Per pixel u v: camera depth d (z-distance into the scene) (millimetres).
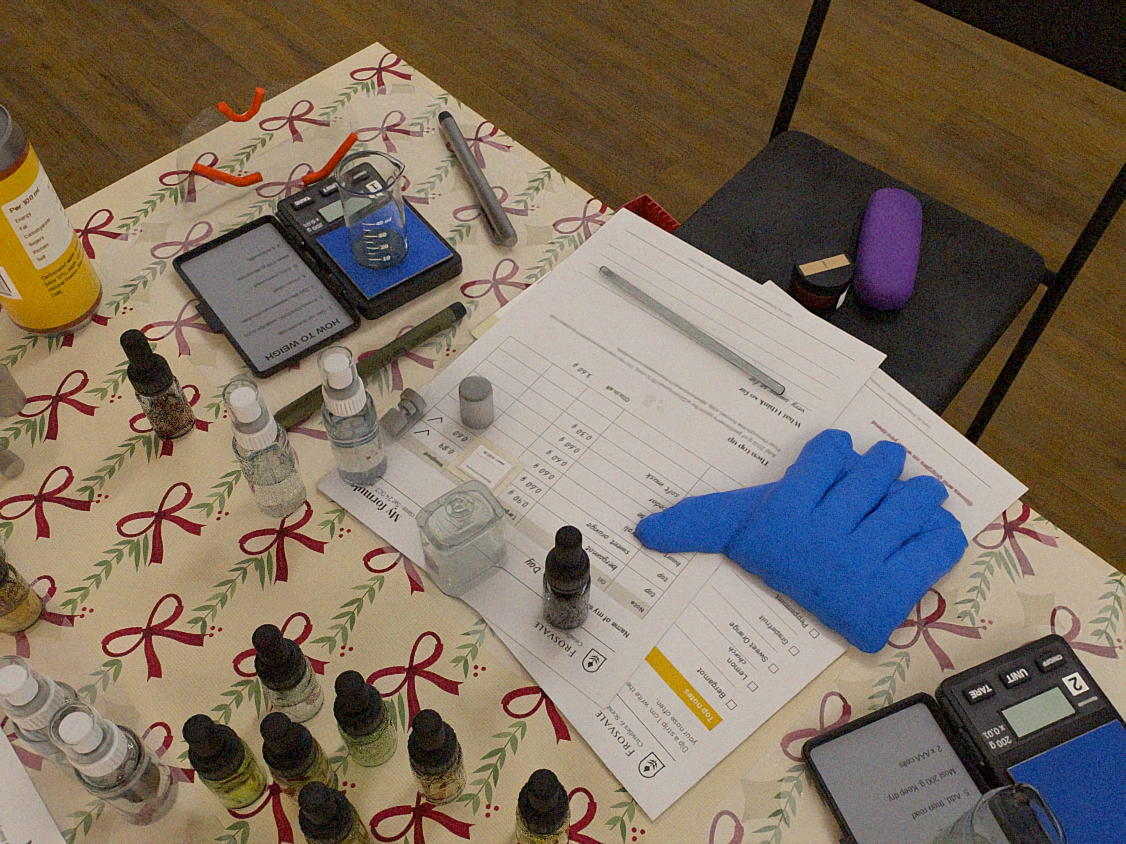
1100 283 1719
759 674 553
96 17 2077
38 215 604
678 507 600
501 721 539
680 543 589
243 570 585
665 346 676
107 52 2016
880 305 1068
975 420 1433
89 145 1868
